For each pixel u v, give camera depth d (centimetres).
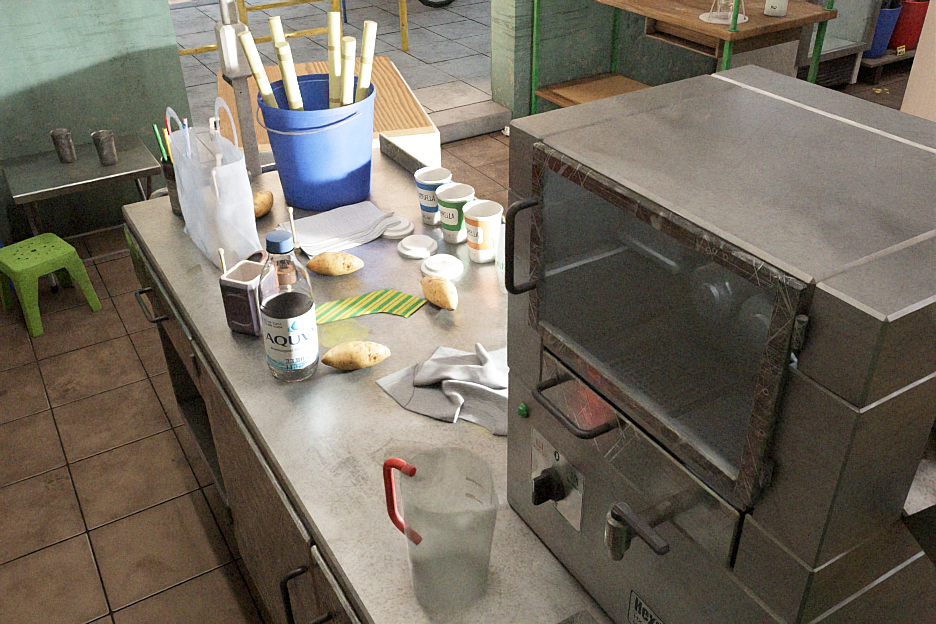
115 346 297.0
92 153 336.6
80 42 339.3
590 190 79.5
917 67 302.5
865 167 78.1
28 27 327.9
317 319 161.0
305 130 187.6
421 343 154.1
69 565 215.2
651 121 89.3
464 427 134.2
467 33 598.4
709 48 357.5
